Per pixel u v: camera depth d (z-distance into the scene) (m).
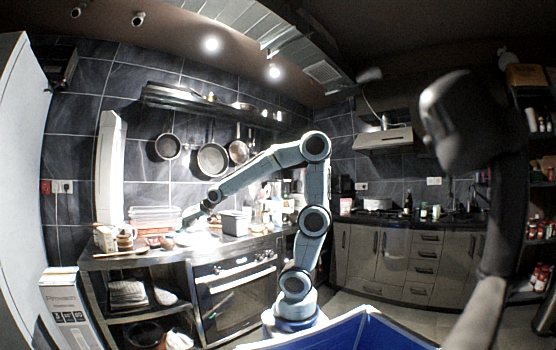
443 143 0.092
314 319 0.544
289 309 0.550
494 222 0.075
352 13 1.223
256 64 1.540
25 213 0.361
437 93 0.087
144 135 1.129
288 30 0.936
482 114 0.061
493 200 0.080
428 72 1.187
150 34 0.935
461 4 0.540
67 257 0.652
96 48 0.764
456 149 0.081
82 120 0.788
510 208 0.060
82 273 0.422
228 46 1.253
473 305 0.052
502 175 0.069
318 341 0.485
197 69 1.409
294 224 1.424
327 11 1.259
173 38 1.049
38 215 0.501
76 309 0.337
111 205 0.787
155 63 1.139
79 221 0.765
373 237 1.424
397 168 1.766
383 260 1.326
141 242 0.806
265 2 0.756
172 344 0.688
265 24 0.904
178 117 1.314
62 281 0.340
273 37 1.029
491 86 0.697
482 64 0.715
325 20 1.387
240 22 0.876
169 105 1.223
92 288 0.438
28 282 0.241
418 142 1.347
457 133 0.078
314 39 1.088
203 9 0.729
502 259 0.057
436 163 1.426
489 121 0.058
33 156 0.460
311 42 1.063
